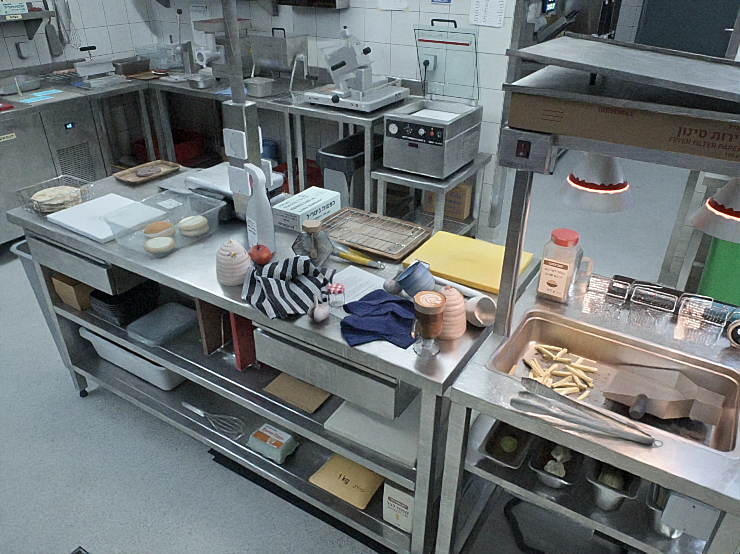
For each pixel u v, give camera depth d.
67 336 2.408
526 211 1.260
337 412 1.762
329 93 3.473
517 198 1.277
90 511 2.062
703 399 1.331
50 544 1.948
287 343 1.550
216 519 2.033
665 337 1.458
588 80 1.101
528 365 1.510
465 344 1.427
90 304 2.292
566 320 1.527
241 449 2.051
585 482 1.380
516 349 1.511
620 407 1.353
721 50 6.035
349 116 3.319
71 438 2.361
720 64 1.130
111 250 1.852
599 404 1.362
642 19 6.279
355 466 1.900
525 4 3.238
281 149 4.638
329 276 1.700
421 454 1.489
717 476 1.076
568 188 1.175
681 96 0.995
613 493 1.253
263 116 4.591
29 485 2.156
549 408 1.191
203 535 1.978
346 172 3.554
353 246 1.848
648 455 1.119
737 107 0.933
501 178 3.735
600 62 1.016
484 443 1.433
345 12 3.818
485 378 1.315
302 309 1.551
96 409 2.509
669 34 6.219
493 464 1.426
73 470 2.218
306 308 1.553
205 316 1.941
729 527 1.067
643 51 1.182
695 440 1.264
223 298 1.612
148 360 2.387
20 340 2.941
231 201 2.028
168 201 2.205
